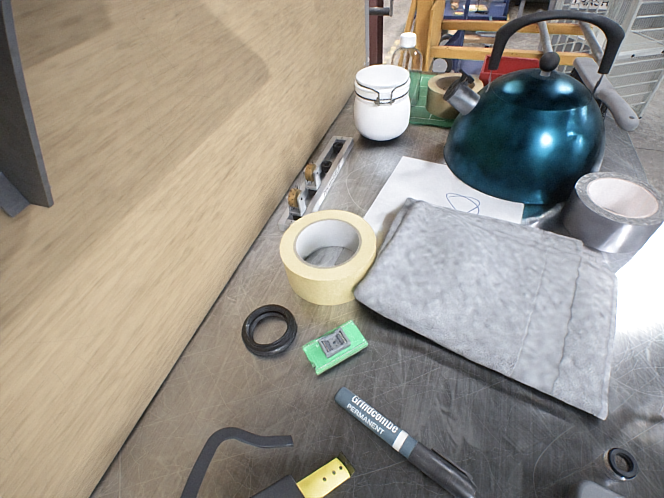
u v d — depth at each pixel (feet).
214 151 1.219
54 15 0.662
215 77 1.146
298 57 1.671
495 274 1.315
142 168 0.942
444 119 2.236
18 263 0.692
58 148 0.724
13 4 0.591
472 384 1.117
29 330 0.736
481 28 4.307
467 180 1.771
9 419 0.725
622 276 1.347
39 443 0.800
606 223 1.355
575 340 1.139
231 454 1.029
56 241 0.758
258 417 1.097
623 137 1.986
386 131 2.012
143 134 0.923
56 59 0.684
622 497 0.830
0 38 0.381
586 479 0.919
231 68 1.214
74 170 0.766
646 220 1.318
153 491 0.976
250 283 1.463
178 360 1.248
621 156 1.866
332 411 1.094
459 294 1.239
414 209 1.515
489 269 1.316
